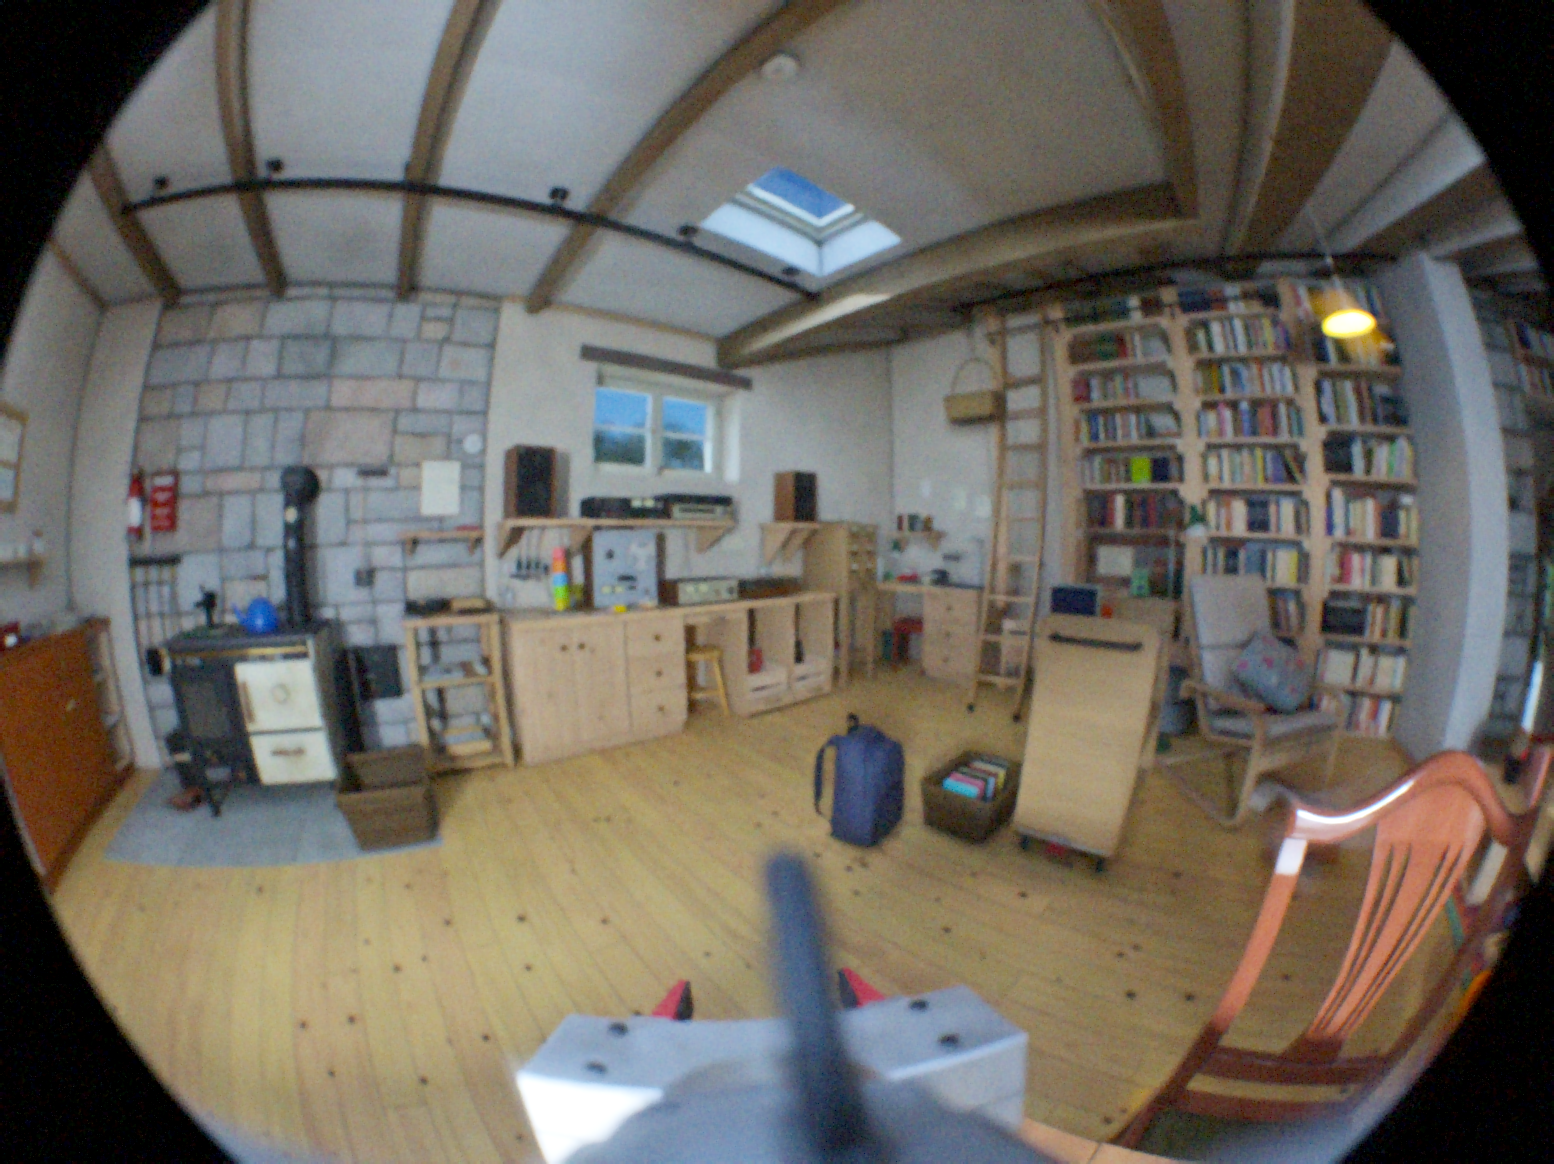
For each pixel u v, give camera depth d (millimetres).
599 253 2040
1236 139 626
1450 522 855
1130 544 3114
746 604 3010
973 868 1472
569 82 916
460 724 2320
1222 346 2202
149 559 983
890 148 1347
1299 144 374
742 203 2010
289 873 902
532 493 2279
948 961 1042
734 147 1364
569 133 1163
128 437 790
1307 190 579
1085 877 1299
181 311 907
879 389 4584
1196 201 930
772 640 3478
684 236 1942
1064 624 1414
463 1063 549
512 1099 499
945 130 1207
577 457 2737
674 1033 103
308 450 1679
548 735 2219
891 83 1012
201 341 1078
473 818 1635
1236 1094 271
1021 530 3792
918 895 1359
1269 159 508
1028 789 1492
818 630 3676
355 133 755
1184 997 652
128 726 781
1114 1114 403
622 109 1095
